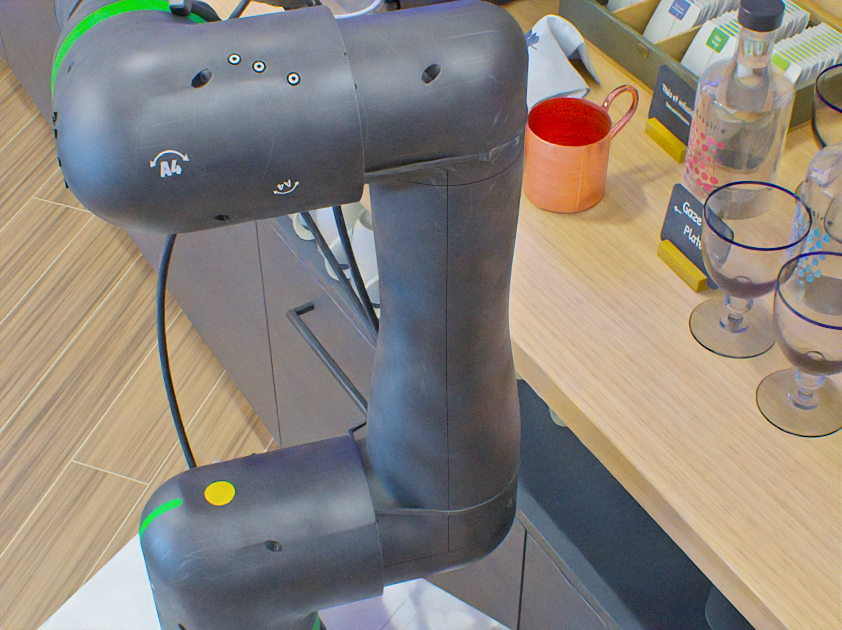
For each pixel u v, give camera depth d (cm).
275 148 79.9
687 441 118.7
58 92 83.9
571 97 141.0
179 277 239.7
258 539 106.0
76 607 129.8
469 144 84.6
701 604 138.3
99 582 131.8
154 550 106.3
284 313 194.2
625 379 124.1
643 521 145.9
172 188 79.4
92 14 89.6
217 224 83.5
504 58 83.4
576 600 143.0
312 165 81.1
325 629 125.3
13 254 276.5
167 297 267.1
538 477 150.3
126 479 234.2
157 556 106.1
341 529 107.2
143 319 262.7
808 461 117.0
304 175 81.4
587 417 121.1
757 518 112.7
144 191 79.0
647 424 120.1
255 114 79.1
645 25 163.4
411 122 82.5
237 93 78.9
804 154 148.1
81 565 221.4
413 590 131.0
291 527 106.6
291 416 210.9
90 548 223.8
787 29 155.0
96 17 88.4
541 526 145.5
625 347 127.0
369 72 81.5
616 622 136.9
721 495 114.4
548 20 154.0
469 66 82.7
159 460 237.2
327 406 192.9
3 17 288.3
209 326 234.3
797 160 147.3
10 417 244.7
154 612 129.4
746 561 109.6
